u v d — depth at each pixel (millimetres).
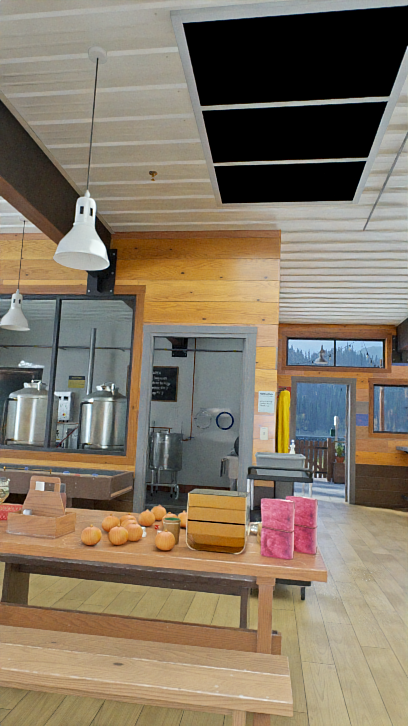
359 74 2596
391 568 4498
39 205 3481
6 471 4107
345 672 2510
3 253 5151
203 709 1565
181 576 2586
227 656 1678
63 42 2517
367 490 8376
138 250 4933
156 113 3059
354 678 2453
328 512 7440
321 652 2724
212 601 3435
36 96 2923
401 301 7104
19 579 2889
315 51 2453
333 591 3773
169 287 4834
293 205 4129
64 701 2134
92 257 2570
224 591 2667
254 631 2108
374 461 8418
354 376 8644
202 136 3205
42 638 1749
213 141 3270
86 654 1644
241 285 4729
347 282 6276
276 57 2505
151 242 4923
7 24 2420
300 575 1738
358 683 2406
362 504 8359
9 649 1654
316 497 9042
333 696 2277
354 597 3659
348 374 8663
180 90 2811
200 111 2950
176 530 1994
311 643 2833
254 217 4501
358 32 2324
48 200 3615
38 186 3458
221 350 8823
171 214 4524
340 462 11734
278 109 2911
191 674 1545
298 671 2497
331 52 2454
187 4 2237
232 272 4760
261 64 2558
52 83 2830
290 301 7396
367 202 4103
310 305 7571
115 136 3326
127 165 3667
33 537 2005
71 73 2741
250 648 2089
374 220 4424
